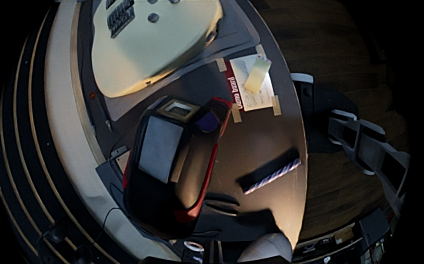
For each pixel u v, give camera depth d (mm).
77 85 315
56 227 141
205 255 90
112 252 319
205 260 81
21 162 104
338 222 939
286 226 275
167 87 235
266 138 215
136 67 186
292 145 202
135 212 86
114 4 123
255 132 218
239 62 179
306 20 415
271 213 273
